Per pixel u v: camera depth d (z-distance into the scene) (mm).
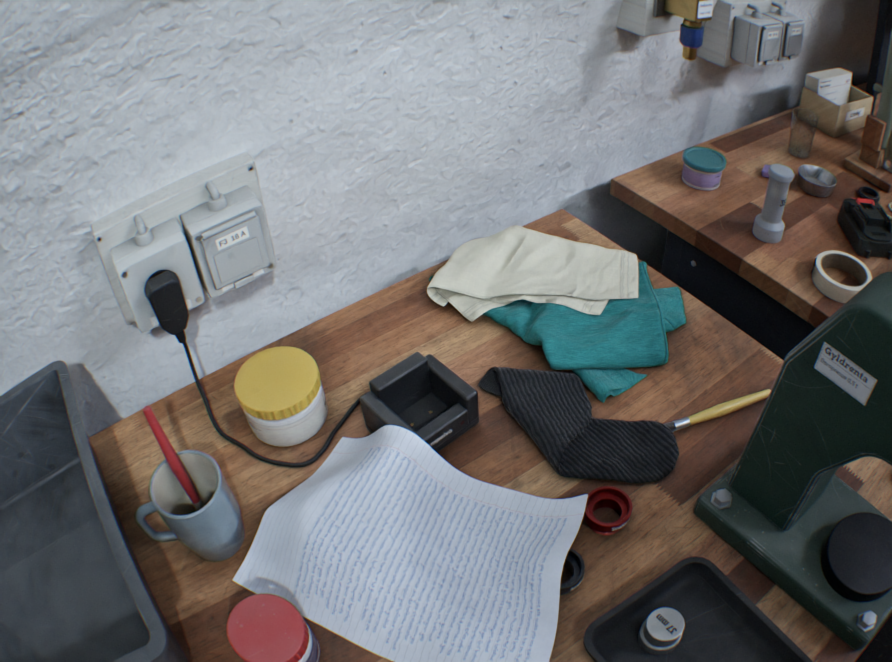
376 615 515
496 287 835
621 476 636
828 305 838
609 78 1000
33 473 573
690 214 990
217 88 599
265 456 653
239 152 670
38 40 388
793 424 498
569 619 530
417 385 681
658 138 1219
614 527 579
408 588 530
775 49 1045
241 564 555
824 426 470
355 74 707
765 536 555
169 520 495
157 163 603
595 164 1138
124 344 711
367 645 503
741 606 515
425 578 543
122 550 420
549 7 808
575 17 849
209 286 645
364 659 495
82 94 477
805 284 870
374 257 932
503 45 819
